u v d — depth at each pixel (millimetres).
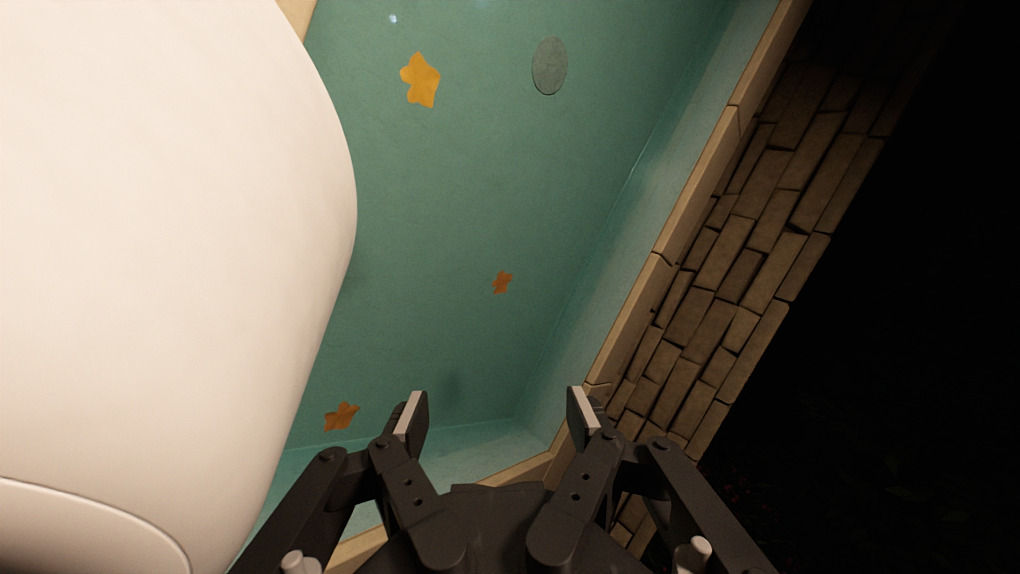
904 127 4366
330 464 121
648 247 1327
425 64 481
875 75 1550
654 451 123
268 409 59
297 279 72
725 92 1246
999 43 3089
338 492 123
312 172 87
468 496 107
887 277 4873
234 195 56
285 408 68
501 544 91
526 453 1346
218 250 50
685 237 1432
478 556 88
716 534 91
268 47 80
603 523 112
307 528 99
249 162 62
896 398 3324
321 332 96
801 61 1734
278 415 64
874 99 1534
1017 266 3871
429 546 82
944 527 2008
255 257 58
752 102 1317
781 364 40062
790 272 1605
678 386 1829
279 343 63
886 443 3322
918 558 2133
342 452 127
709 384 1751
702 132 1273
